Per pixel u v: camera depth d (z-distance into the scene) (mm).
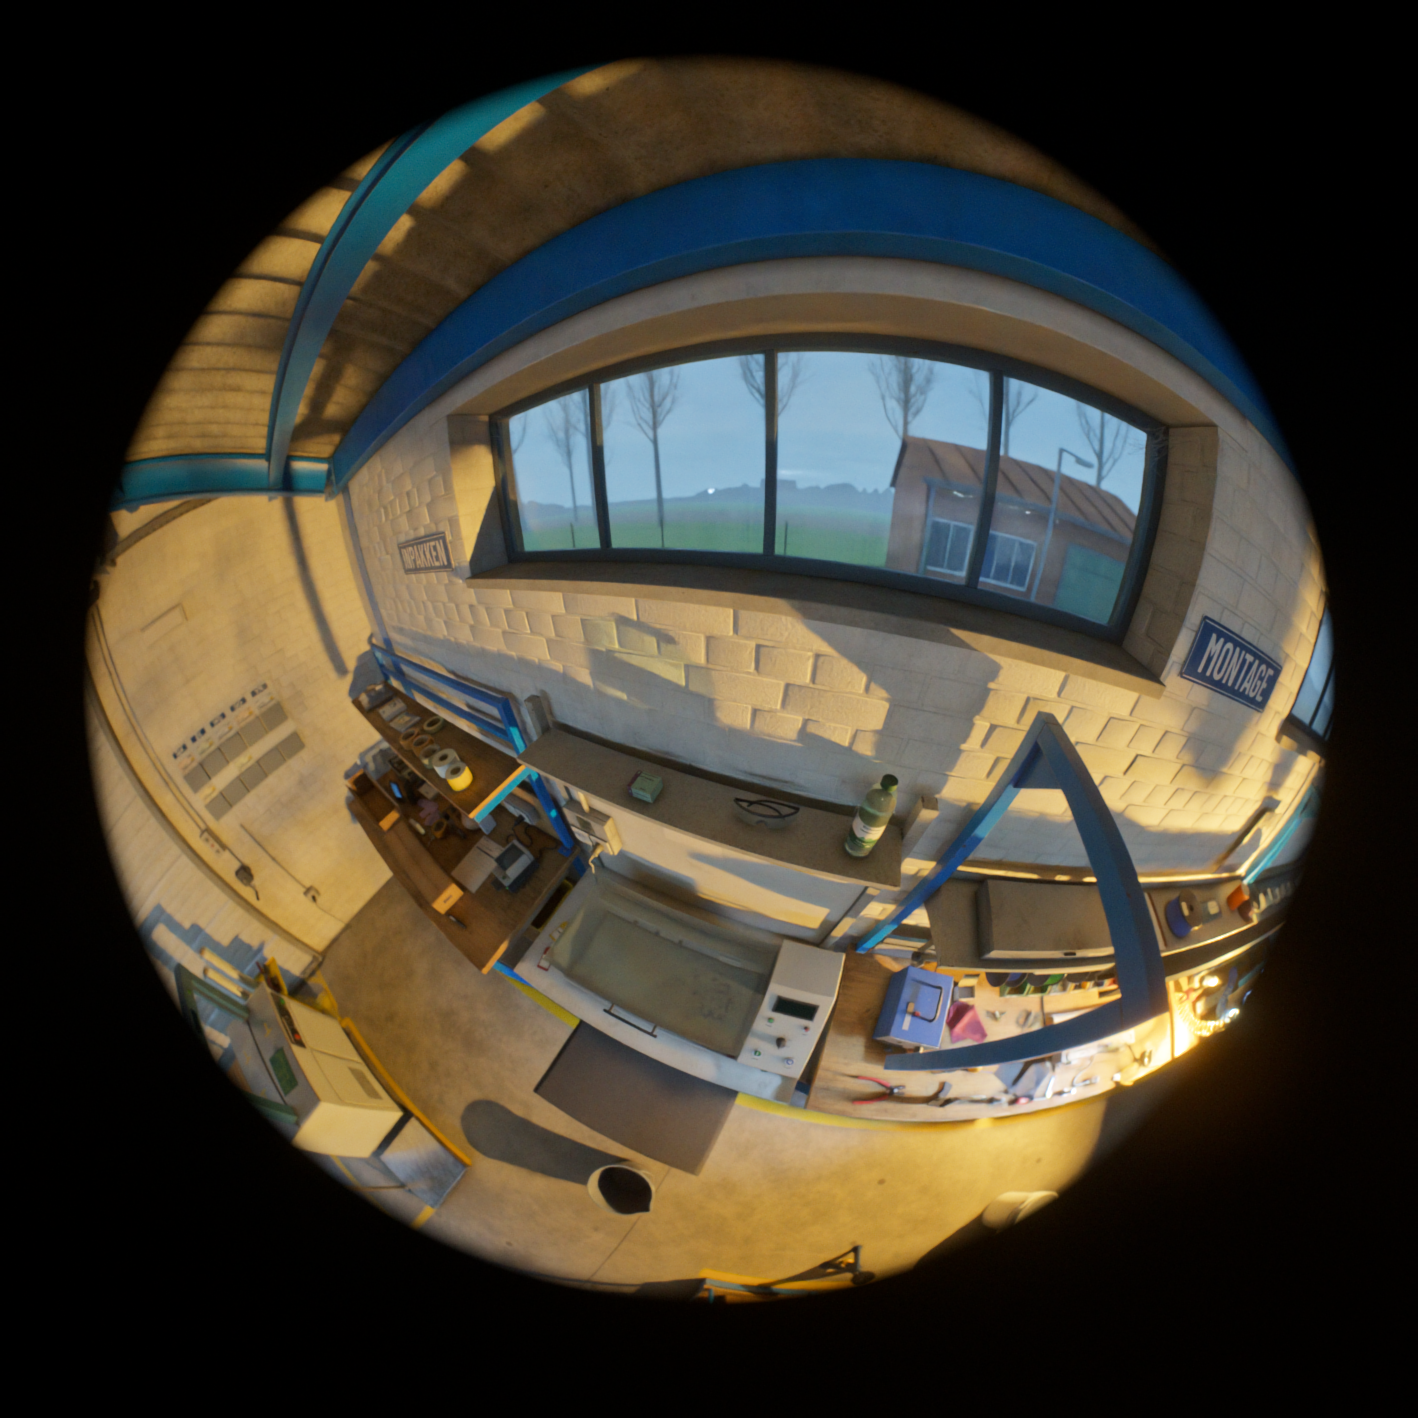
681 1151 660
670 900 1337
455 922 1077
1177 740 302
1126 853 181
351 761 1614
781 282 299
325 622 1351
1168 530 249
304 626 1211
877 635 546
